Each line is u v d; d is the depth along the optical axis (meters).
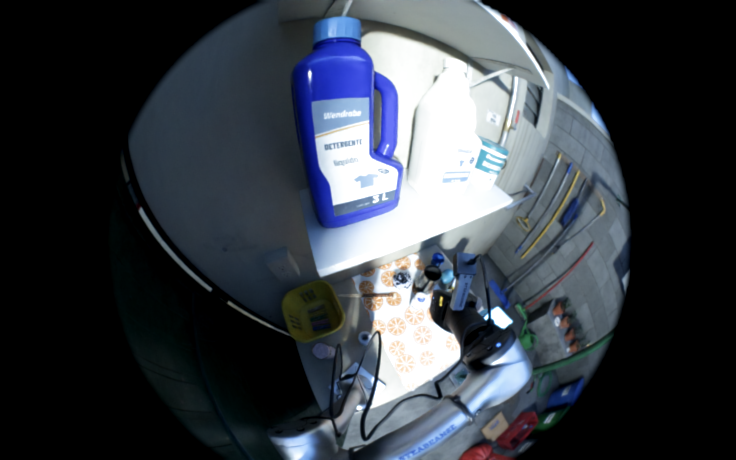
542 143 0.607
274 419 0.239
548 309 0.856
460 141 0.222
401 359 0.484
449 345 0.504
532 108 0.446
